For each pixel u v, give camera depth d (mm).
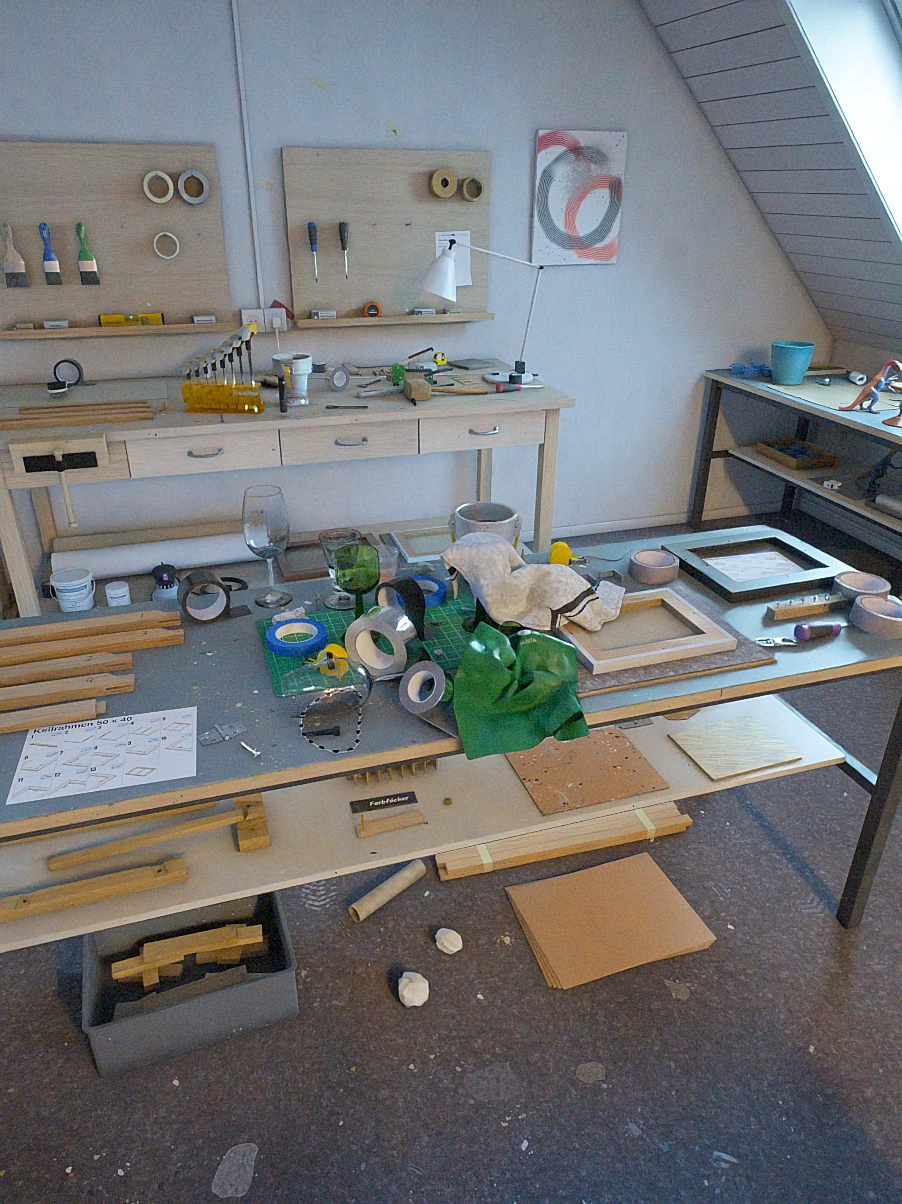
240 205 3126
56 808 1179
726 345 4017
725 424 4211
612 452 4080
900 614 1669
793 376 3646
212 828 1657
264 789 1312
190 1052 1710
